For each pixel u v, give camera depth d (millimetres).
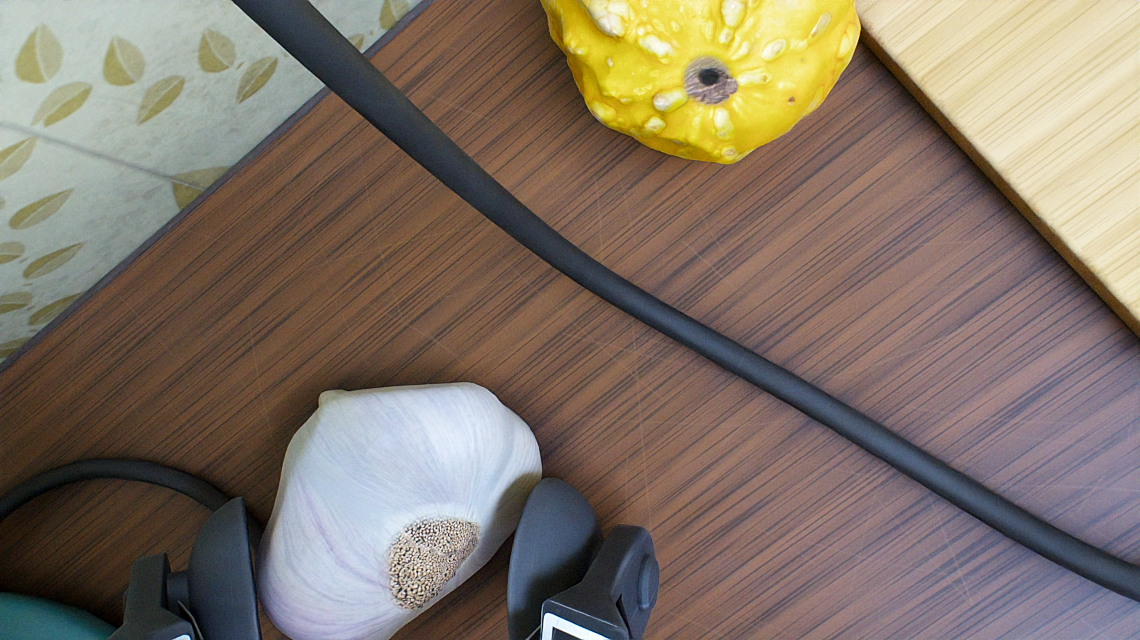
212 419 277
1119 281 211
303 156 277
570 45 207
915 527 228
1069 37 218
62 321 293
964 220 231
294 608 208
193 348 280
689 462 242
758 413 239
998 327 227
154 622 187
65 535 285
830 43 202
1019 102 219
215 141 301
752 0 187
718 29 191
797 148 242
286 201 277
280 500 220
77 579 283
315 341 271
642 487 245
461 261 262
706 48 194
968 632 224
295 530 211
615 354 249
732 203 245
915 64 225
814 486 234
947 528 227
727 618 237
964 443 227
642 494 244
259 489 271
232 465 274
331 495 212
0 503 279
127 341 286
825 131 241
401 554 210
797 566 234
